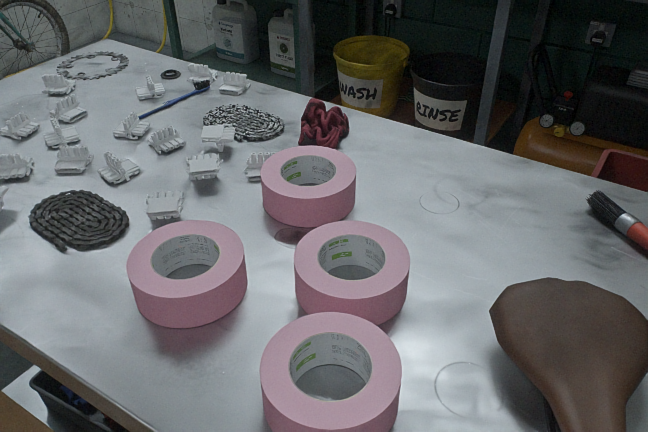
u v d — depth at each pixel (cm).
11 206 82.3
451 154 91.6
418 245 74.4
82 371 59.7
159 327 64.2
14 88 112.4
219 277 63.3
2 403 70.8
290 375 53.0
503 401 56.2
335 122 96.3
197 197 83.4
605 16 215.5
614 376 51.9
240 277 65.6
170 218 79.6
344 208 78.3
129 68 119.3
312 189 76.2
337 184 77.0
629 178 179.2
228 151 93.2
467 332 63.0
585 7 217.5
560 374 52.1
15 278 70.7
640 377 52.8
